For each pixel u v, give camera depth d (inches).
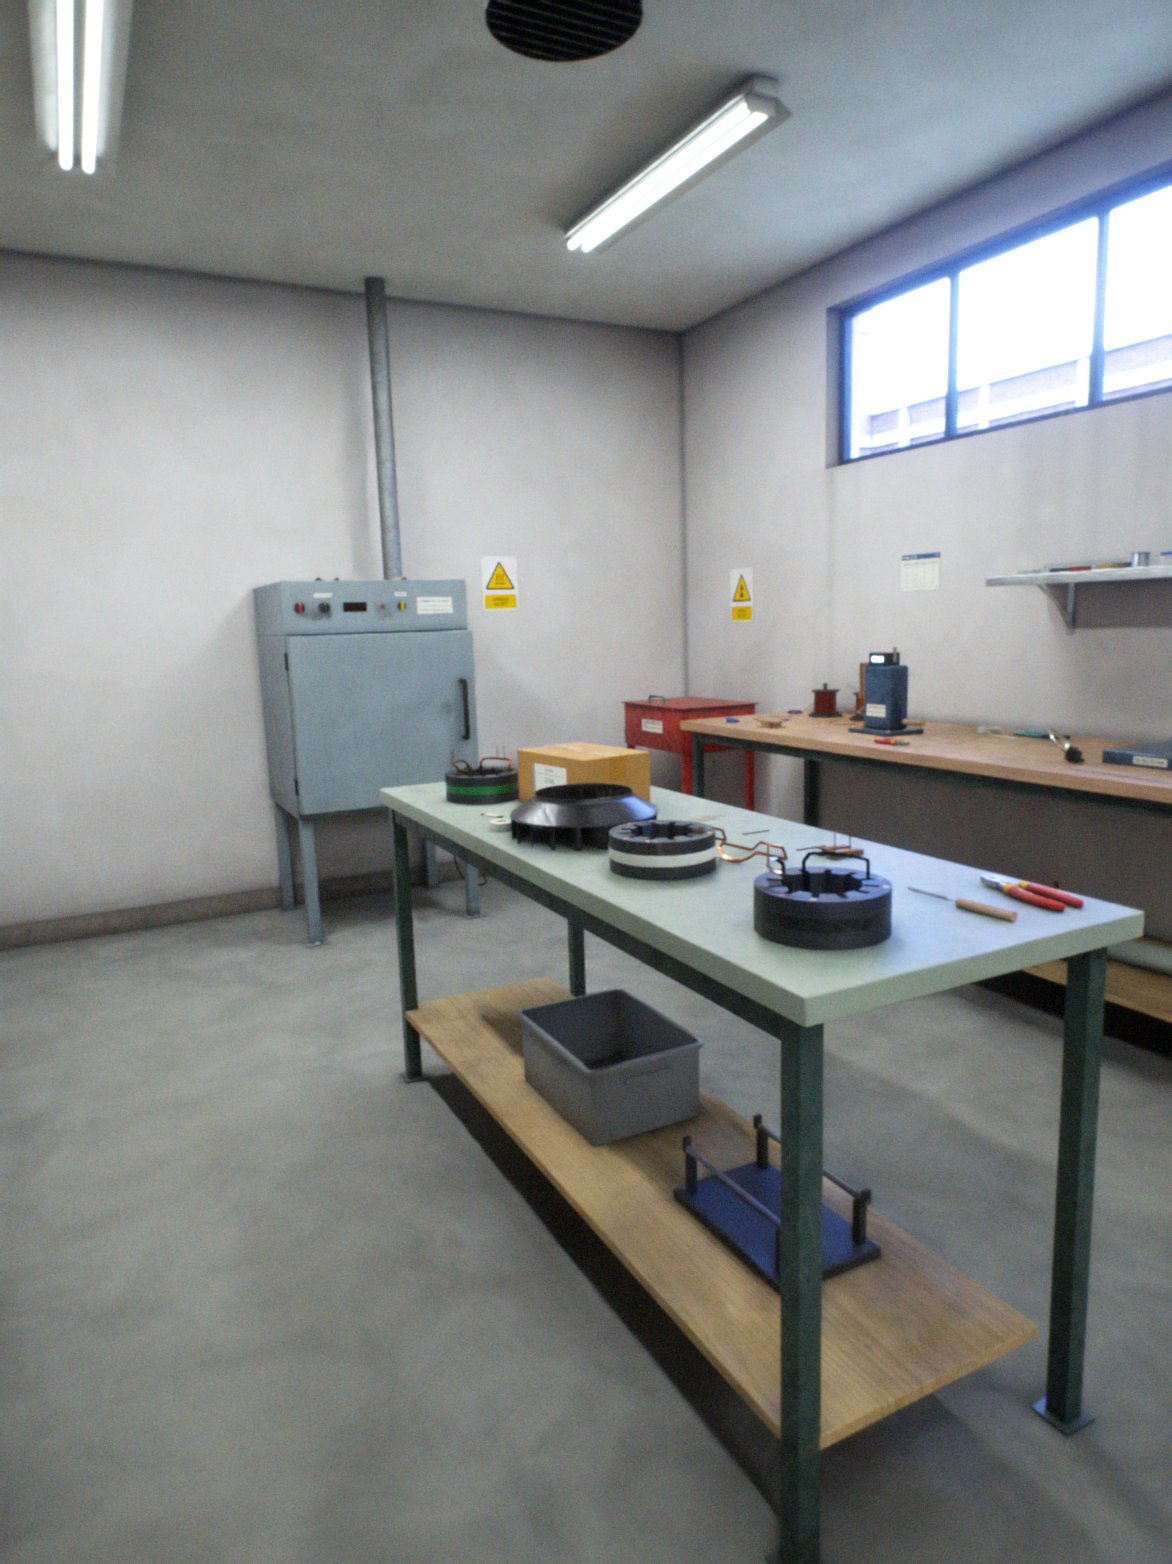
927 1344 60.40
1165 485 125.49
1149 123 122.64
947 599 158.35
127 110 117.30
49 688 168.98
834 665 183.42
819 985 49.12
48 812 171.36
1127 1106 105.56
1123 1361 70.04
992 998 135.92
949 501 156.00
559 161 133.74
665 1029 93.01
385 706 165.76
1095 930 57.32
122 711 174.66
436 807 100.44
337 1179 96.31
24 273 159.70
